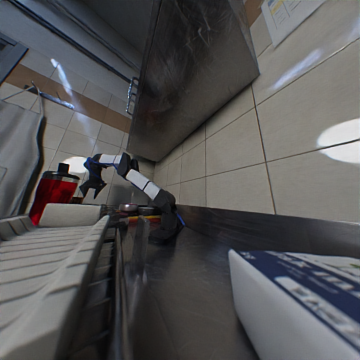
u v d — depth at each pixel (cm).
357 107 15.8
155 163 114.8
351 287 5.4
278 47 27.4
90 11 103.2
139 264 13.6
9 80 64.1
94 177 54.7
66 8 86.4
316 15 22.0
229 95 36.3
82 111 83.8
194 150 52.3
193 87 34.7
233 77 31.2
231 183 31.2
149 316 8.1
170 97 38.6
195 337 7.4
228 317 9.0
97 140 86.4
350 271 6.9
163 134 60.3
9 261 9.4
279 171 22.2
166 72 31.3
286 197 20.5
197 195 43.5
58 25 85.0
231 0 22.2
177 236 29.3
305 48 22.5
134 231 30.8
